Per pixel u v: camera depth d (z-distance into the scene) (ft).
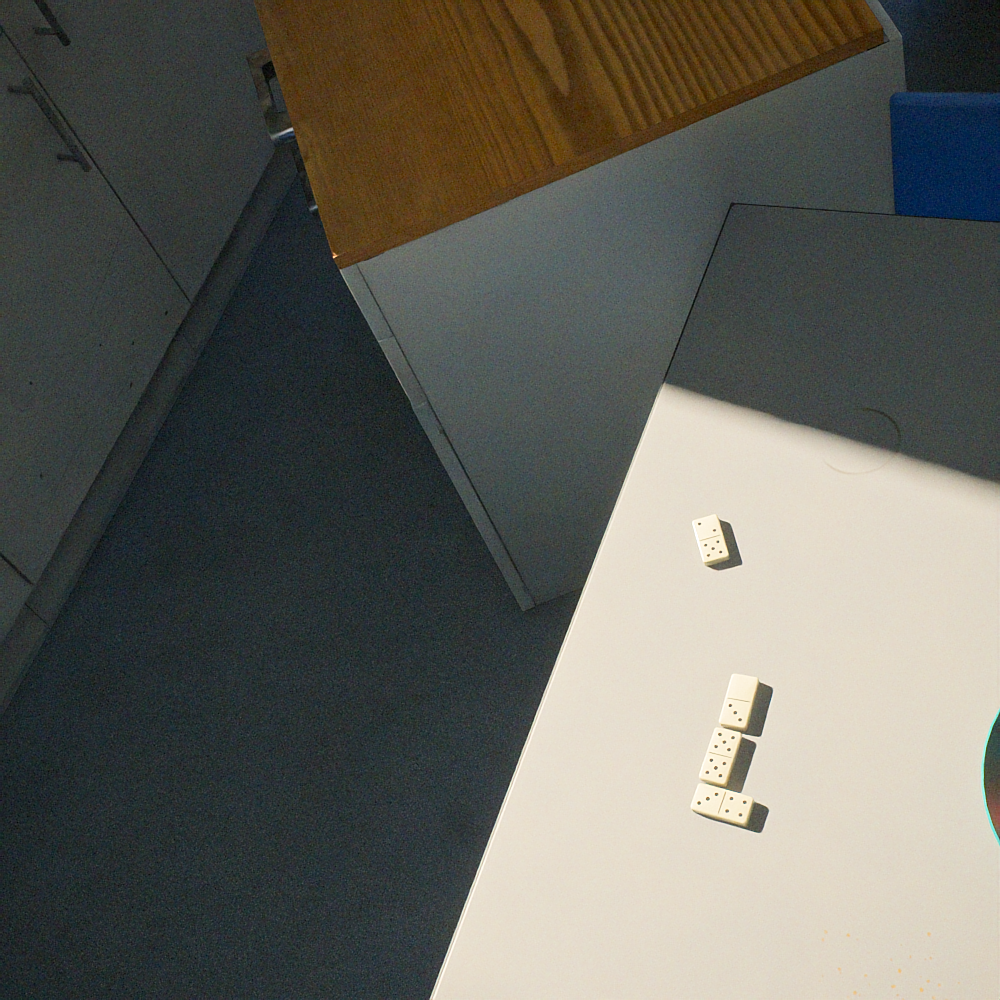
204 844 7.591
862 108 5.859
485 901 4.477
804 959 4.165
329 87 6.225
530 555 7.444
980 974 4.037
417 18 6.300
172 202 8.546
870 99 5.837
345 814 7.472
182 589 8.434
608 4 6.046
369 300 5.942
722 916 4.278
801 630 4.657
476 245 5.865
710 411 5.155
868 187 6.176
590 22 6.021
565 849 4.494
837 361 5.125
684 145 5.764
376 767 7.559
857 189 6.168
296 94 6.254
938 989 4.044
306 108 6.195
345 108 6.136
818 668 4.580
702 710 4.606
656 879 4.379
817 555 4.773
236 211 9.062
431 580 8.039
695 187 5.934
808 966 4.153
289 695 7.903
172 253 8.608
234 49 8.832
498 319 6.189
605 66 5.875
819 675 4.567
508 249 5.922
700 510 4.966
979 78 8.820
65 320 7.946
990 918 4.100
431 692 7.694
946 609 4.573
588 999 4.258
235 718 7.917
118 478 8.838
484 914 4.458
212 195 8.844
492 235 5.848
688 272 6.269
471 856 7.190
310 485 8.577
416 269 5.878
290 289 9.402
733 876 4.327
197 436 8.982
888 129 5.973
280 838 7.498
